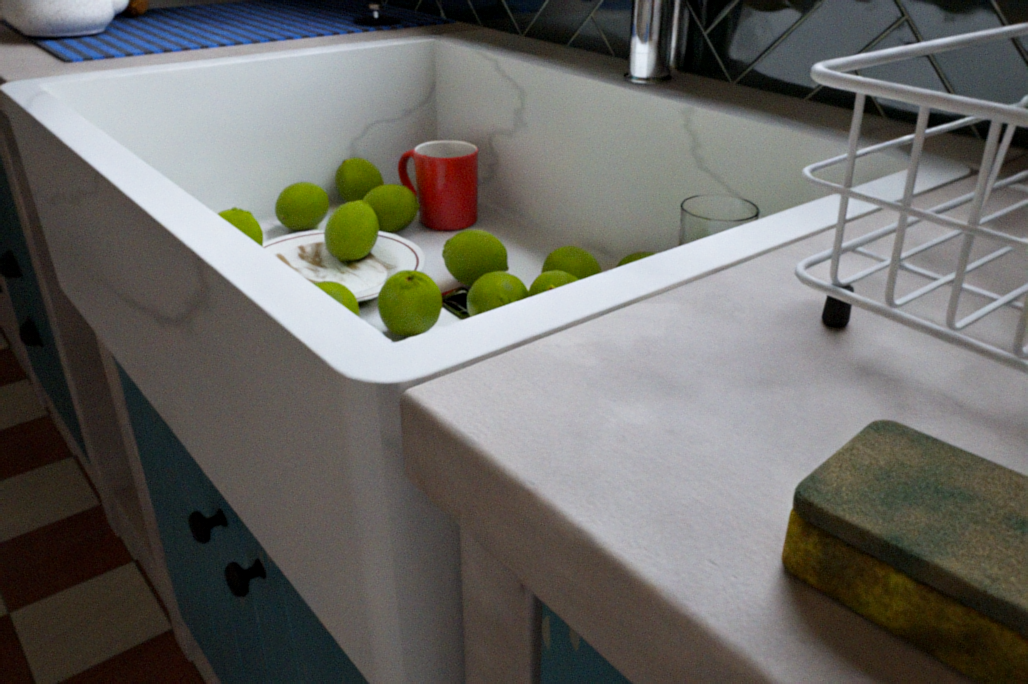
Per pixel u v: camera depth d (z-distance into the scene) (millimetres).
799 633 262
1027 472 335
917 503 267
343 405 404
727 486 325
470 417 363
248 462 572
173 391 686
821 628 264
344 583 490
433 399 375
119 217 642
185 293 562
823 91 856
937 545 250
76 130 743
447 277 970
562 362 405
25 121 824
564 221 1062
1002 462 340
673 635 273
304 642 773
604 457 340
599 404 373
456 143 1107
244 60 1020
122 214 631
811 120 810
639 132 922
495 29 1225
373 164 1141
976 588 236
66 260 893
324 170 1136
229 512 850
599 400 376
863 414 369
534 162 1075
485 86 1109
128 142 971
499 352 418
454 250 917
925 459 287
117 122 956
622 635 296
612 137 956
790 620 267
